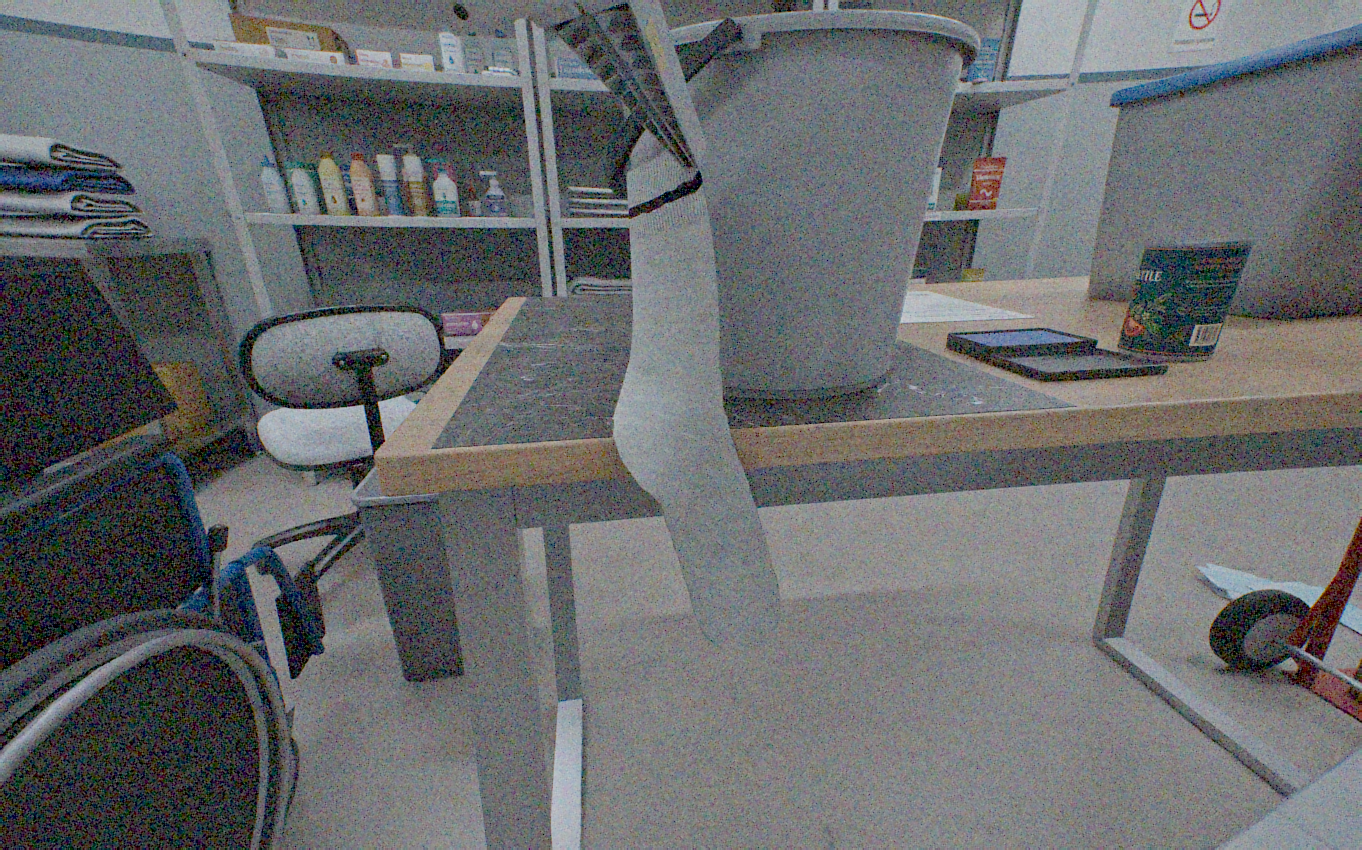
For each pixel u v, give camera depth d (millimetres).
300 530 1822
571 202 2282
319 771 1206
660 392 400
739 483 419
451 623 1364
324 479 2477
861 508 2185
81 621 746
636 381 410
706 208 363
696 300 381
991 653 1484
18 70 2266
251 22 2096
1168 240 594
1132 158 877
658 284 391
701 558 433
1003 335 632
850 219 417
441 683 1402
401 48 2379
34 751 622
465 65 2296
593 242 2715
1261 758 1215
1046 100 2849
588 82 2110
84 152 2123
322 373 1454
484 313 2555
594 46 307
